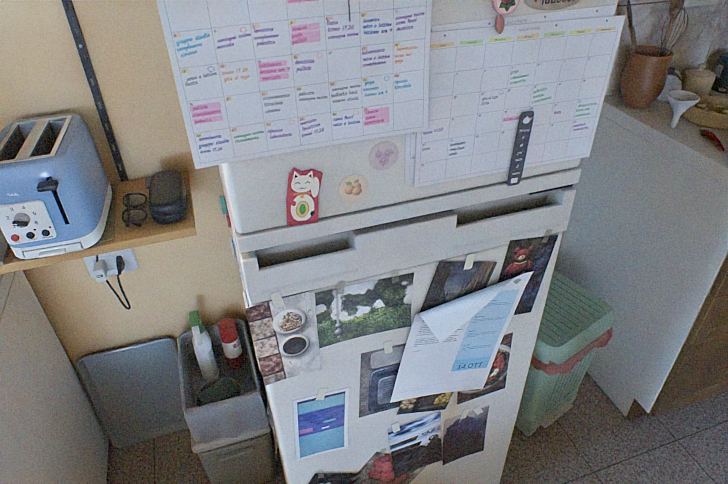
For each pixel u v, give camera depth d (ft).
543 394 4.930
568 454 5.219
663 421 5.489
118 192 3.876
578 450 5.251
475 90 2.255
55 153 3.012
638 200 4.755
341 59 1.981
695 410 5.585
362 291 2.718
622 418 5.534
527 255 2.971
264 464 4.867
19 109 3.539
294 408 3.077
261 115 2.001
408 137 2.286
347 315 2.779
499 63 2.219
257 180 2.173
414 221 2.595
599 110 2.539
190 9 1.723
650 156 4.517
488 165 2.509
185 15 1.728
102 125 3.736
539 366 4.710
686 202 4.258
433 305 2.946
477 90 2.259
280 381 2.909
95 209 3.304
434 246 2.703
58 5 3.279
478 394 3.629
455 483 4.289
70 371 4.711
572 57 2.319
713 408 5.598
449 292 2.927
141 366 5.099
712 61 5.261
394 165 2.348
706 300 4.270
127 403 5.256
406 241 2.622
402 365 3.133
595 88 2.456
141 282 4.616
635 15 4.659
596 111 2.536
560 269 6.133
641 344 5.095
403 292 2.820
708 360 4.853
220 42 1.809
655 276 4.745
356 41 1.961
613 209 5.088
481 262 2.874
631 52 4.560
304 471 3.486
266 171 2.163
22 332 3.879
